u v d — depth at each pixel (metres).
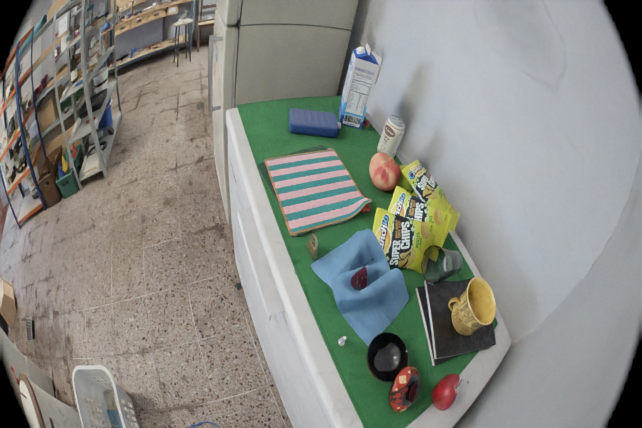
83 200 1.338
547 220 0.450
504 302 0.626
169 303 1.196
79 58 1.049
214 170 1.837
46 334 0.579
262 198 0.618
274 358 0.837
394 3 0.796
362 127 0.904
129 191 1.535
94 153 1.478
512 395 0.313
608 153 0.169
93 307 0.964
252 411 0.996
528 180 0.503
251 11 0.774
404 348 0.430
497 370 0.532
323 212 0.621
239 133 0.747
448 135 0.768
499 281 0.647
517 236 0.567
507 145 0.555
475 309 0.505
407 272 0.578
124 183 1.562
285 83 1.087
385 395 0.402
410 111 0.907
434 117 0.807
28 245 0.762
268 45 0.918
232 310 1.286
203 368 1.057
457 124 0.721
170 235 1.439
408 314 0.514
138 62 2.969
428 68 0.766
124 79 2.579
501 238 0.629
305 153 0.735
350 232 0.613
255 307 0.978
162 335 1.079
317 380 0.409
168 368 0.987
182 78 2.653
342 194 0.669
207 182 1.755
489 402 0.394
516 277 0.577
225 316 1.255
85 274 1.047
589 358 0.100
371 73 0.744
